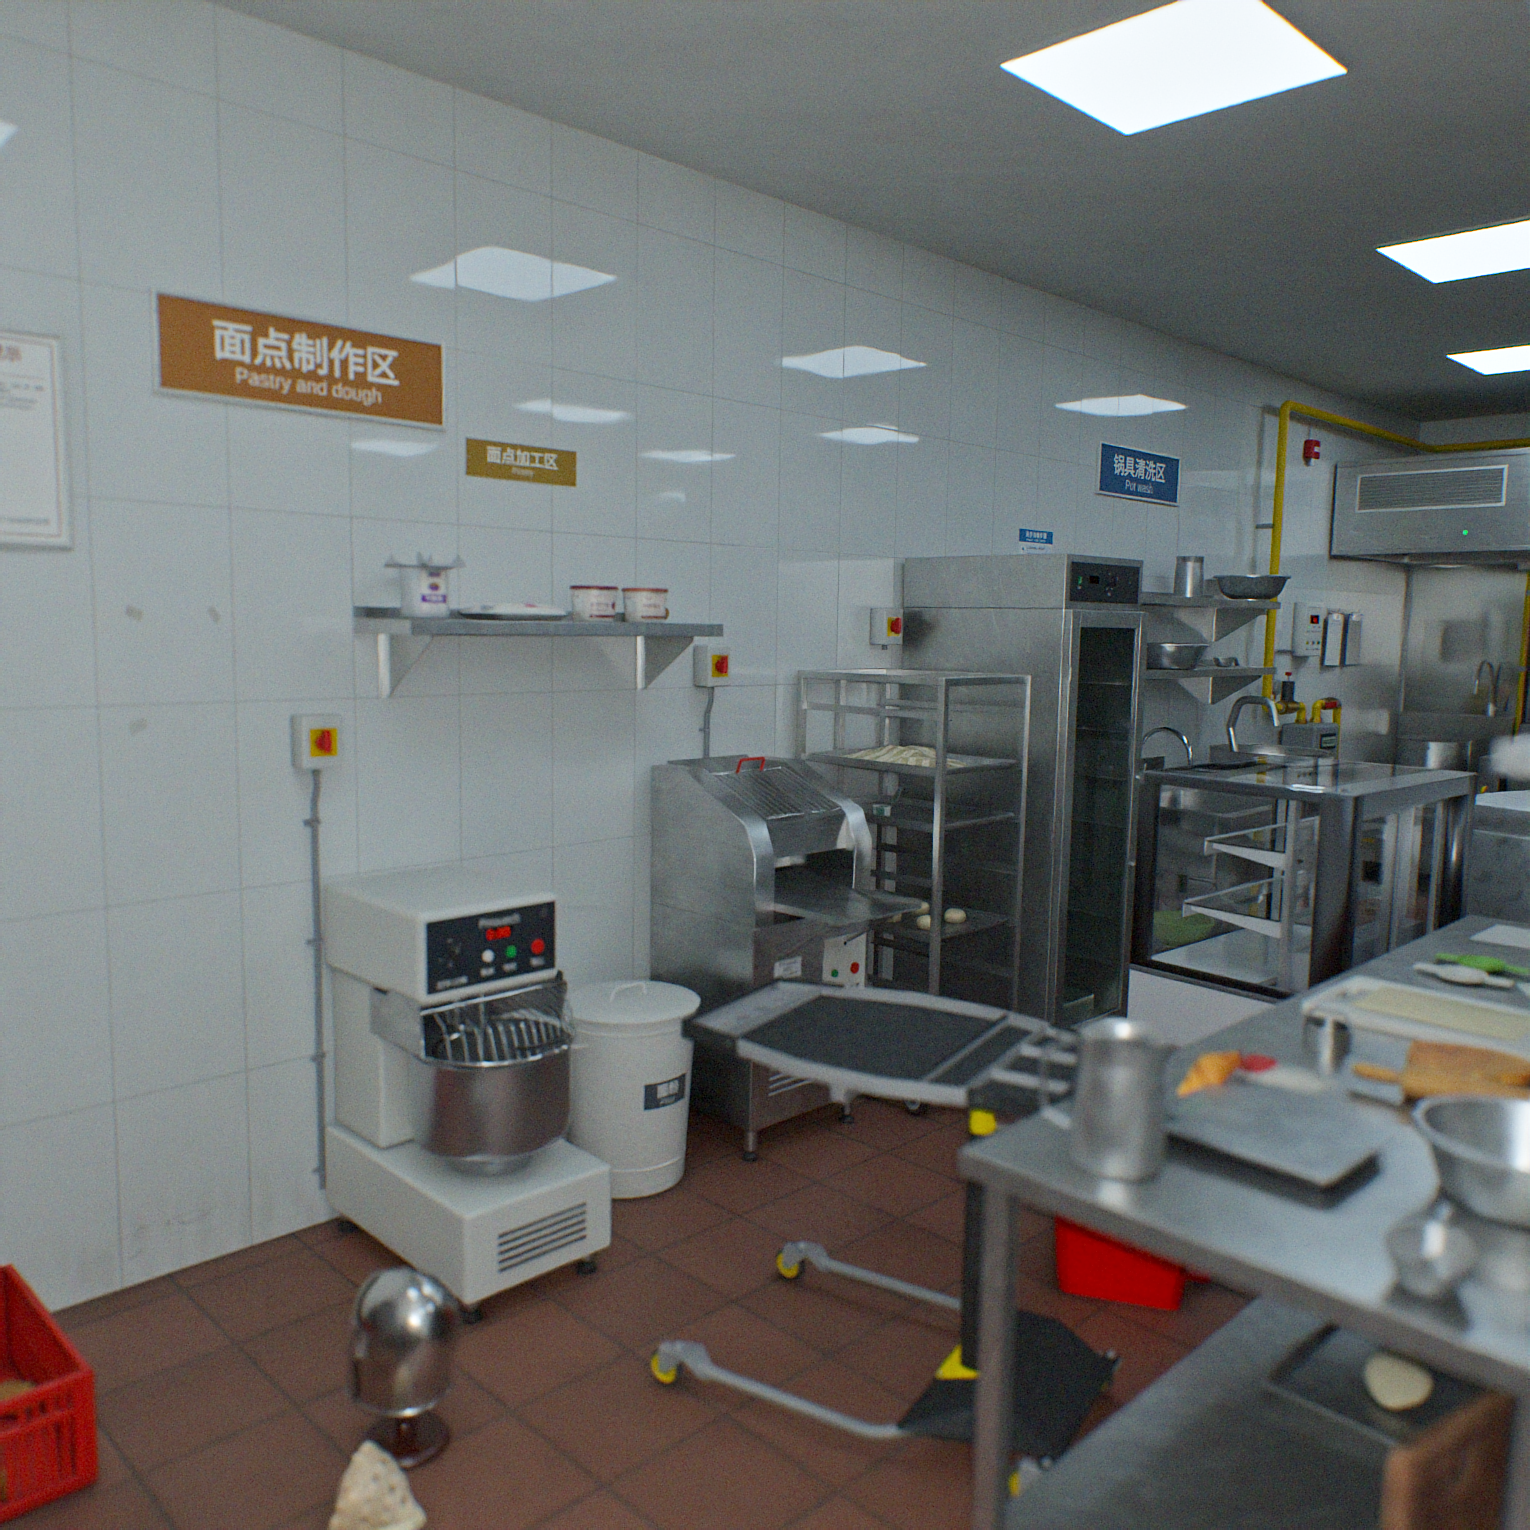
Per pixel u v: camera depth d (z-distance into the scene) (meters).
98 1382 2.583
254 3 2.815
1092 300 5.245
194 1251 3.051
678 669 3.950
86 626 2.755
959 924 4.217
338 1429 2.448
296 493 3.052
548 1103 2.907
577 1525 2.201
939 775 3.879
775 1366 2.681
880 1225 3.317
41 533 2.669
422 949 2.845
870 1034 2.603
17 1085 2.744
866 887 3.907
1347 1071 2.216
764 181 3.896
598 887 3.809
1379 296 5.101
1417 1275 1.436
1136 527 5.797
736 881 3.616
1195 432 6.097
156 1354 2.684
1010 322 4.983
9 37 2.554
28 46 2.578
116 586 2.790
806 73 3.123
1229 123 3.384
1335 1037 2.305
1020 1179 1.787
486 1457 2.375
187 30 2.785
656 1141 3.439
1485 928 3.312
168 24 2.757
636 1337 2.780
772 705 4.255
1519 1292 1.483
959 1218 3.364
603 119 3.434
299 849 3.141
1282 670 7.033
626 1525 2.203
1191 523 6.154
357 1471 2.170
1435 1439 1.516
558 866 3.699
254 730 3.034
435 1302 2.332
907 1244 3.218
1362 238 4.352
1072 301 5.267
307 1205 3.245
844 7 2.784
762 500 4.134
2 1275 2.599
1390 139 3.473
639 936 3.940
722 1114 3.728
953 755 4.351
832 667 4.446
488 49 3.022
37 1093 2.774
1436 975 2.848
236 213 2.894
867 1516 2.236
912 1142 3.851
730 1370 2.664
